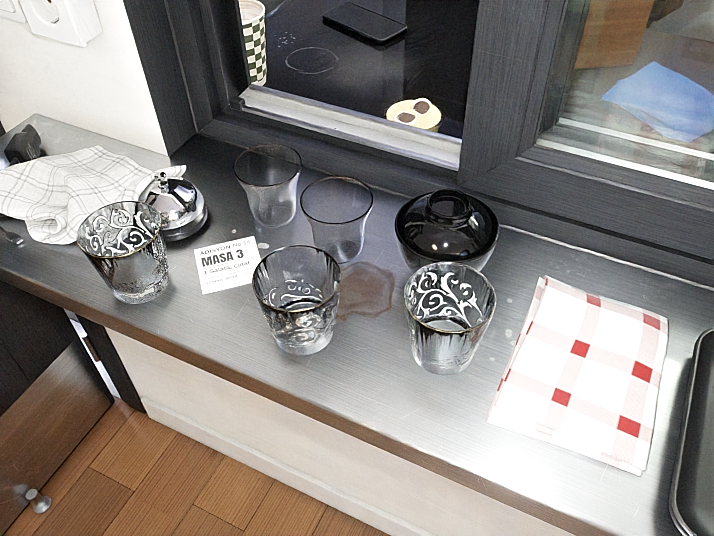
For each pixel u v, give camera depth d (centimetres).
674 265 70.7
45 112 95.1
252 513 150.0
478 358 64.6
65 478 156.7
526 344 64.4
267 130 86.7
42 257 75.5
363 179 83.5
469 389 62.2
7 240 77.6
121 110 86.5
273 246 76.1
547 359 63.4
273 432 139.1
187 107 88.4
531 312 66.2
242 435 148.8
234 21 84.5
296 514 149.6
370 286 71.4
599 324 64.1
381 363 64.4
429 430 59.3
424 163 79.6
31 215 77.0
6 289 125.7
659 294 70.0
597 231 72.3
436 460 57.9
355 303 69.8
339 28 123.2
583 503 54.4
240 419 142.6
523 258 74.0
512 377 62.0
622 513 53.7
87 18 74.6
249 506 151.1
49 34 76.1
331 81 110.2
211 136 91.3
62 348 145.4
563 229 74.2
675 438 58.3
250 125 87.6
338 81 110.2
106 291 71.7
